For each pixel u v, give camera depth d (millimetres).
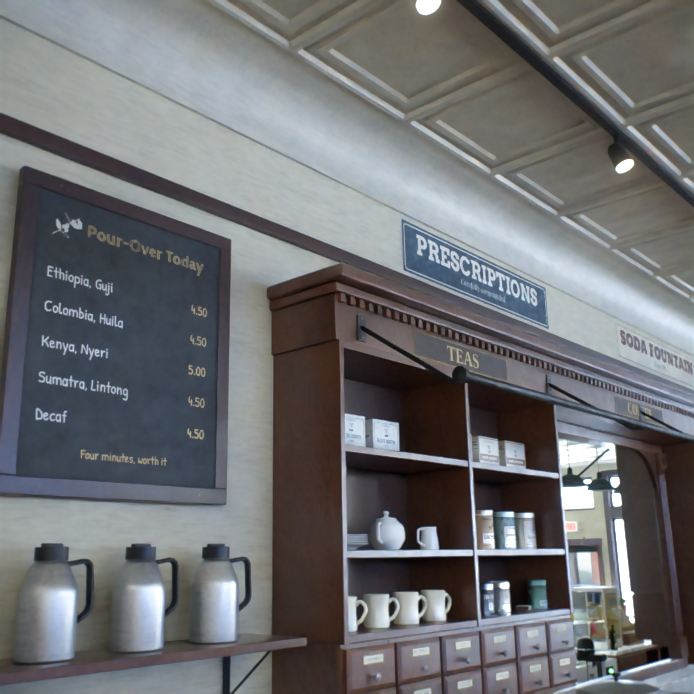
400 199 3393
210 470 2341
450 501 2930
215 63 2633
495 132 3259
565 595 3298
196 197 2521
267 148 2845
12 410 1921
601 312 4821
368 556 2411
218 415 2394
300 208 2920
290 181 2906
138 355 2226
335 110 2998
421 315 2823
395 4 2482
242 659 2357
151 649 1920
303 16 2531
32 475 1935
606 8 2524
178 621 2217
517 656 2918
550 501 3415
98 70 2353
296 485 2497
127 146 2382
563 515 3370
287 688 2373
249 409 2556
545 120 3168
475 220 3799
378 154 3244
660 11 2549
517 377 3301
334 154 3092
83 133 2274
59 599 1773
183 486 2254
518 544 3332
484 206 3791
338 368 2468
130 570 1964
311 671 2324
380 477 2966
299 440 2524
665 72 2876
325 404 2477
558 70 2815
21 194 2047
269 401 2628
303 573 2413
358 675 2276
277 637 2224
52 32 2243
